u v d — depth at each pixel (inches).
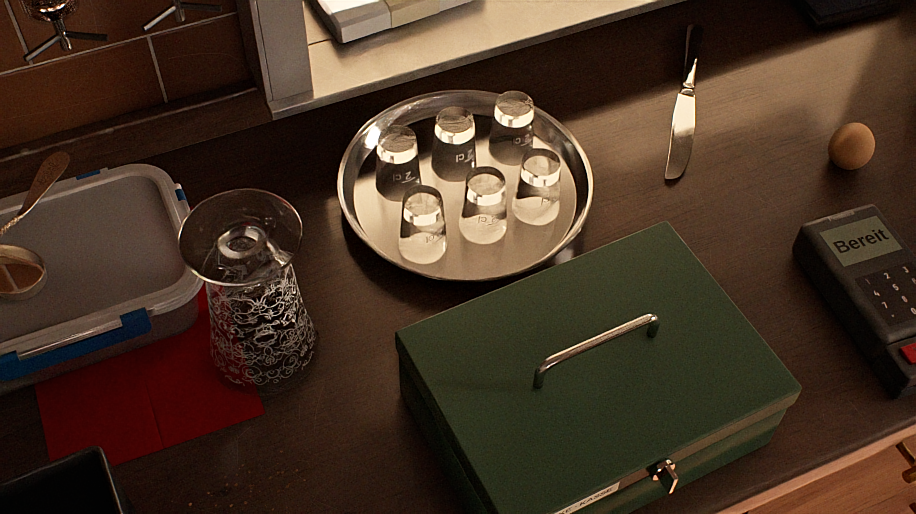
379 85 38.95
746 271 37.25
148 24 31.91
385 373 34.40
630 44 44.54
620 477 28.58
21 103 36.51
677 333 31.43
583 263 32.97
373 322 35.62
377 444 32.81
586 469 28.64
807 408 33.90
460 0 41.16
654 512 31.60
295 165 39.94
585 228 38.32
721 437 30.20
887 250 35.93
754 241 38.10
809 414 33.76
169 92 38.87
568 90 42.75
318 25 40.62
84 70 36.58
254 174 39.62
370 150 40.23
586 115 41.89
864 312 34.46
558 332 31.37
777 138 41.31
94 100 37.72
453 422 29.45
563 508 28.23
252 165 39.90
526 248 37.50
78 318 31.85
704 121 41.81
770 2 46.43
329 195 39.05
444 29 40.62
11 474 31.96
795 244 37.26
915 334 34.10
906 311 34.38
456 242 37.60
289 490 31.81
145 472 32.08
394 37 40.27
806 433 33.34
